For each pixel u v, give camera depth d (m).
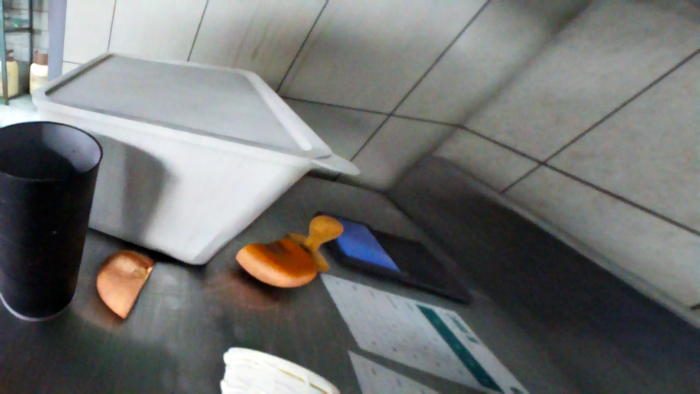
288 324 0.301
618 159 0.305
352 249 0.386
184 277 0.344
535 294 0.313
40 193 0.178
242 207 0.272
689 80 0.278
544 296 0.306
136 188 0.316
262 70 0.557
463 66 0.440
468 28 0.419
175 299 0.317
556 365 0.282
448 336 0.300
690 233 0.253
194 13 0.557
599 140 0.322
